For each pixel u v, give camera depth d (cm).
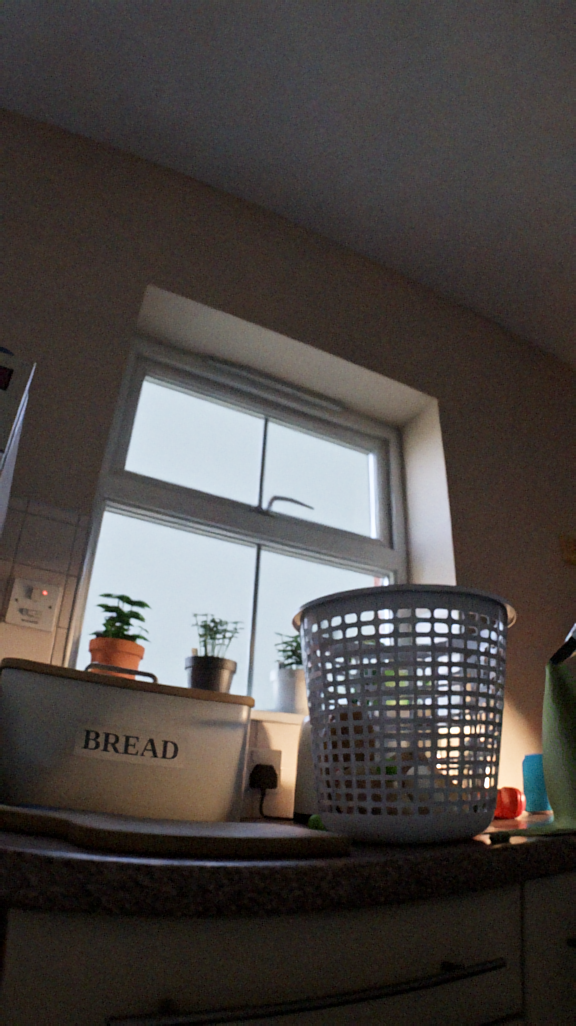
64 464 111.9
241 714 79.9
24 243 129.1
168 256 149.9
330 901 39.0
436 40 127.8
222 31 128.6
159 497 140.3
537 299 206.8
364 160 162.7
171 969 34.1
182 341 160.9
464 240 186.4
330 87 142.4
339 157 162.3
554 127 145.9
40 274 127.7
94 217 143.4
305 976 37.8
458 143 154.8
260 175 169.1
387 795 56.2
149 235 150.0
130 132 155.5
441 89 140.2
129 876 33.8
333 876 40.1
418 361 182.7
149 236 149.8
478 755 69.2
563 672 73.8
